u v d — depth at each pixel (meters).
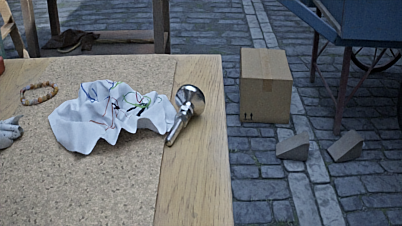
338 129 1.915
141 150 0.503
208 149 0.513
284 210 1.515
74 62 0.725
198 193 0.445
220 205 0.430
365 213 1.490
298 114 2.103
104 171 0.467
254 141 1.893
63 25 3.291
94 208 0.416
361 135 1.935
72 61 0.729
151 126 0.524
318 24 1.673
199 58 0.745
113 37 2.421
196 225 0.405
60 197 0.428
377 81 2.436
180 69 0.706
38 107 0.590
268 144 1.873
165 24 2.465
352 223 1.450
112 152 0.498
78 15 3.508
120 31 2.506
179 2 3.770
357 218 1.470
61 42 2.342
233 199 1.577
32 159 0.483
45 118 0.564
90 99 0.555
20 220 0.396
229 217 0.415
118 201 0.426
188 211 0.422
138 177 0.460
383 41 1.703
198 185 0.456
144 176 0.461
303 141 1.739
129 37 2.415
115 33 2.478
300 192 1.601
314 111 2.126
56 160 0.483
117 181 0.453
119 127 0.490
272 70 1.987
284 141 1.828
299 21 3.365
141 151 0.501
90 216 0.406
